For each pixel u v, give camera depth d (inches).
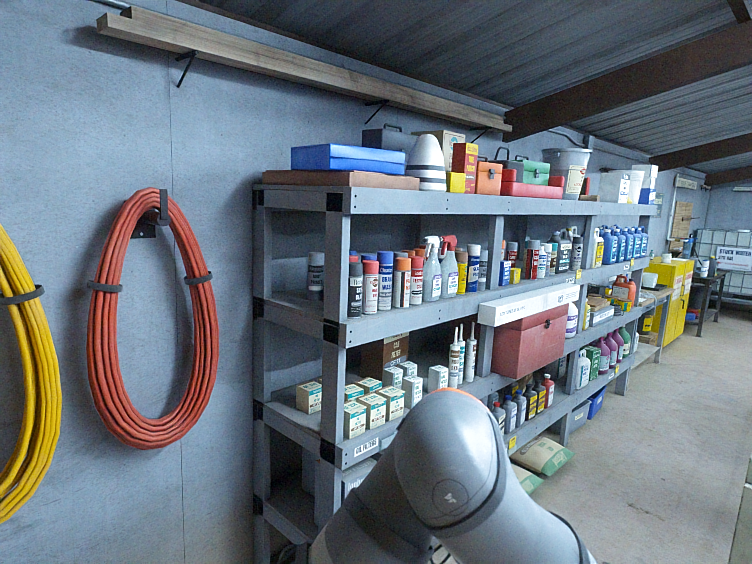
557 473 128.13
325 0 73.81
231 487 84.51
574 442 145.24
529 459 126.17
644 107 157.60
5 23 52.83
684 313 263.39
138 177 65.30
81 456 65.61
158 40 59.48
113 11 60.11
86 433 65.61
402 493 24.44
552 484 123.01
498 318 88.55
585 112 116.15
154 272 68.87
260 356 81.39
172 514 76.97
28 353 54.56
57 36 56.38
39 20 54.93
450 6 81.49
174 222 64.60
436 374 87.53
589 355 149.87
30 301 53.65
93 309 59.15
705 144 216.08
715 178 329.85
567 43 100.52
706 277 269.87
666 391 189.01
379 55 94.52
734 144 208.93
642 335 231.32
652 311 230.20
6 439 58.99
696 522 110.55
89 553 68.43
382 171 68.71
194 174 70.89
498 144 130.84
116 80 61.55
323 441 71.65
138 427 64.46
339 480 71.58
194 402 69.95
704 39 98.68
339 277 65.44
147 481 73.04
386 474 24.95
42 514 63.22
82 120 59.53
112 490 69.40
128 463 70.48
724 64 96.84
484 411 23.34
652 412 169.01
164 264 69.73
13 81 54.11
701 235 326.11
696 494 121.43
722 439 151.31
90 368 59.81
